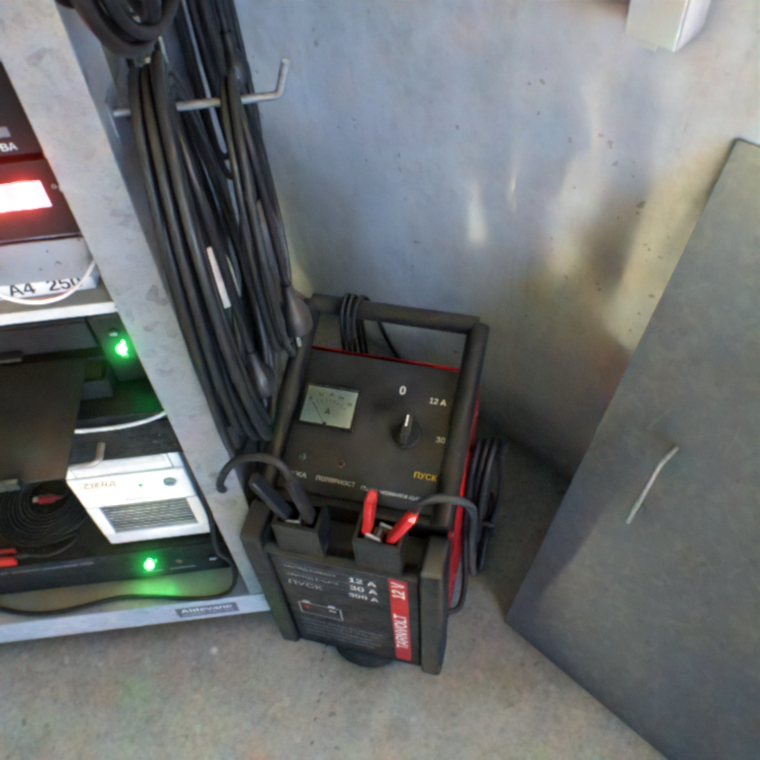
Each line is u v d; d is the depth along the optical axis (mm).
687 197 965
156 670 1378
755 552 1017
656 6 788
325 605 1178
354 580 1071
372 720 1304
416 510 890
